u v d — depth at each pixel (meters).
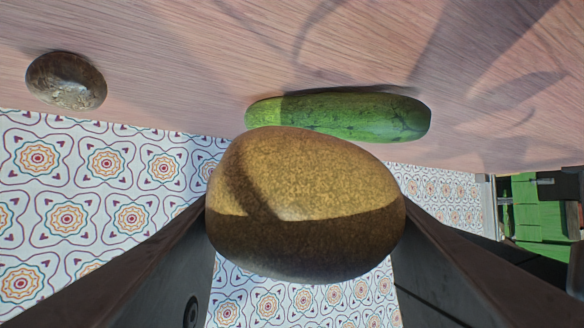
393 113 0.257
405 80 0.257
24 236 0.350
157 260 0.059
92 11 0.173
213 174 0.075
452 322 0.056
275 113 0.280
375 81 0.260
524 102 0.304
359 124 0.263
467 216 0.856
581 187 0.712
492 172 0.863
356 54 0.215
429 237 0.064
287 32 0.190
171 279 0.063
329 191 0.062
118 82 0.273
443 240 0.062
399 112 0.257
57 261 0.364
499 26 0.180
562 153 0.564
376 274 0.643
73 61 0.217
